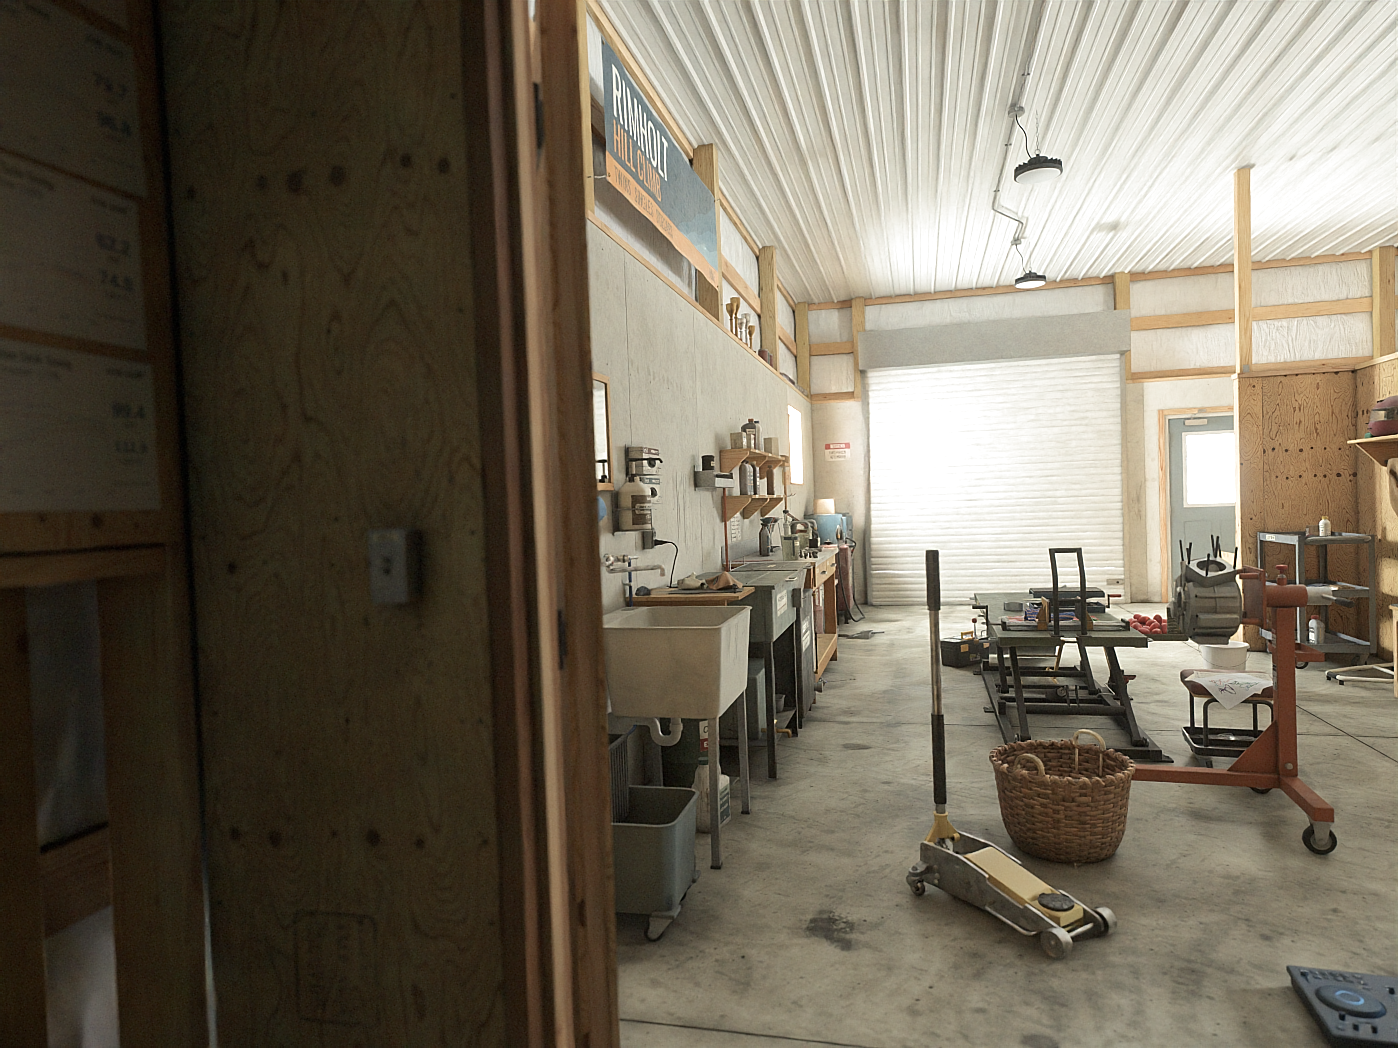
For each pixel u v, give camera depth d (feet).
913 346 32.473
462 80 4.089
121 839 4.556
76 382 3.932
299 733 4.438
